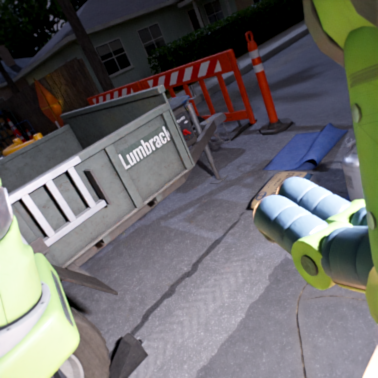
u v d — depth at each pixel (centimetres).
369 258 6.8
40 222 142.0
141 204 181.1
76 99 755.9
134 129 174.2
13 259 46.6
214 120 315.3
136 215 208.2
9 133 1142.6
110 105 228.3
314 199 10.9
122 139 173.5
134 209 180.0
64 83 751.7
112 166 170.7
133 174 179.4
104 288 141.4
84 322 141.0
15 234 48.1
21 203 143.3
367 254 6.9
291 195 11.4
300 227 9.1
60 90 787.6
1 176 270.7
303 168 272.8
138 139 179.9
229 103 410.2
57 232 147.1
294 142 324.6
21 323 45.4
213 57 385.9
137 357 164.2
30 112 1029.6
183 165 201.7
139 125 176.0
